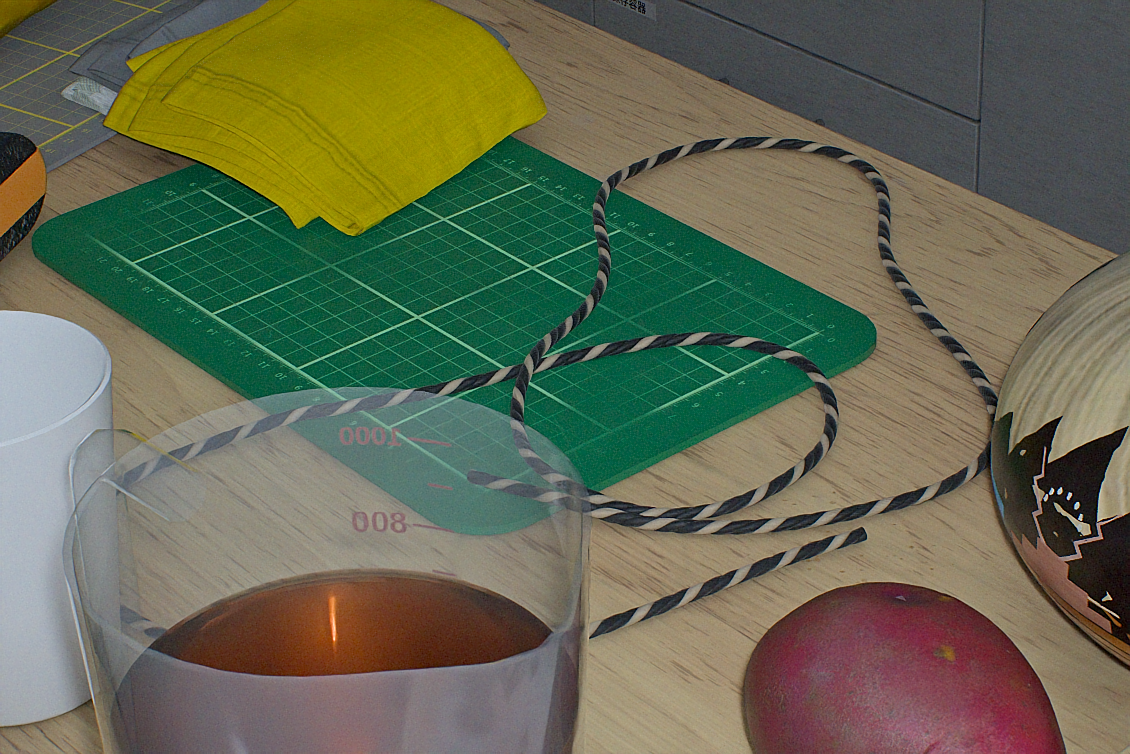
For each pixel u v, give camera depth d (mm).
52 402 808
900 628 701
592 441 904
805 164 1071
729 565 849
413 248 1018
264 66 1072
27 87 1148
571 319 960
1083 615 752
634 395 926
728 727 783
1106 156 2268
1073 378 771
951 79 2371
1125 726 777
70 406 805
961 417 915
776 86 2544
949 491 875
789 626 715
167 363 962
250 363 953
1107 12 2212
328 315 979
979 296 981
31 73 1159
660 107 1117
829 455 898
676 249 1010
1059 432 760
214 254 1019
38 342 801
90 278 1007
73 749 785
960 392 928
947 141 2401
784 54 2520
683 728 783
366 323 973
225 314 982
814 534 861
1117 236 2291
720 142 1080
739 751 774
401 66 1076
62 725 794
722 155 1080
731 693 796
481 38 1092
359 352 956
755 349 945
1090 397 761
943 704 687
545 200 1046
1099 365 769
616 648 816
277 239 1027
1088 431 753
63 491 759
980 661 698
